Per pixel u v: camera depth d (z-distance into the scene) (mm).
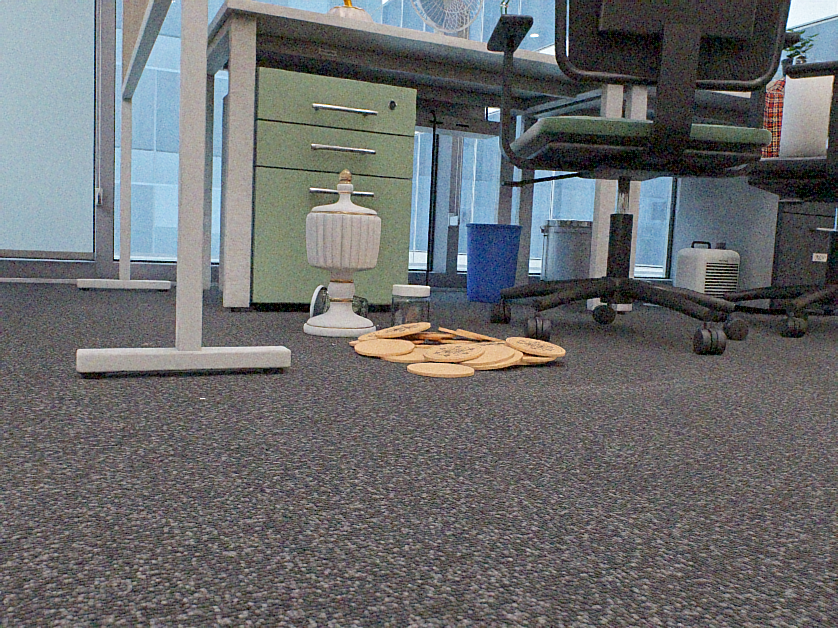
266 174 1846
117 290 2362
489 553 462
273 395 896
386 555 451
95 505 510
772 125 2483
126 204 2319
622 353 1431
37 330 1361
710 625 384
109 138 2574
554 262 2814
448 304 2440
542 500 565
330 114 1897
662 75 1412
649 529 515
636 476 638
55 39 2448
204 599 386
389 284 2013
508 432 770
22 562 419
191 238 973
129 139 2303
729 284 2684
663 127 1428
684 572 448
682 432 807
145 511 504
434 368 1115
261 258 1862
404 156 1992
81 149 2514
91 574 408
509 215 2853
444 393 958
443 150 3188
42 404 794
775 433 823
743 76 1480
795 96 1976
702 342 1454
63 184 2502
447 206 3151
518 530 502
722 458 709
